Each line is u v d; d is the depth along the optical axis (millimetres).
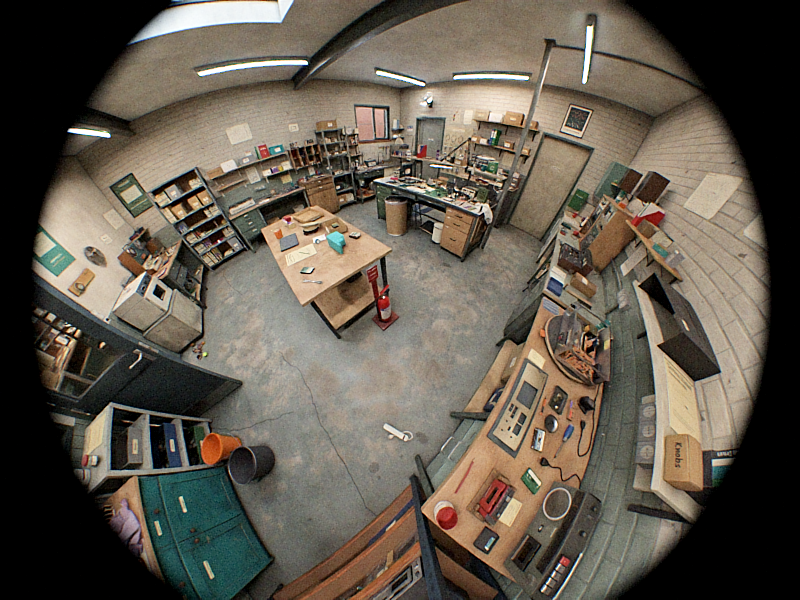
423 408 1311
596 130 1323
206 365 1385
